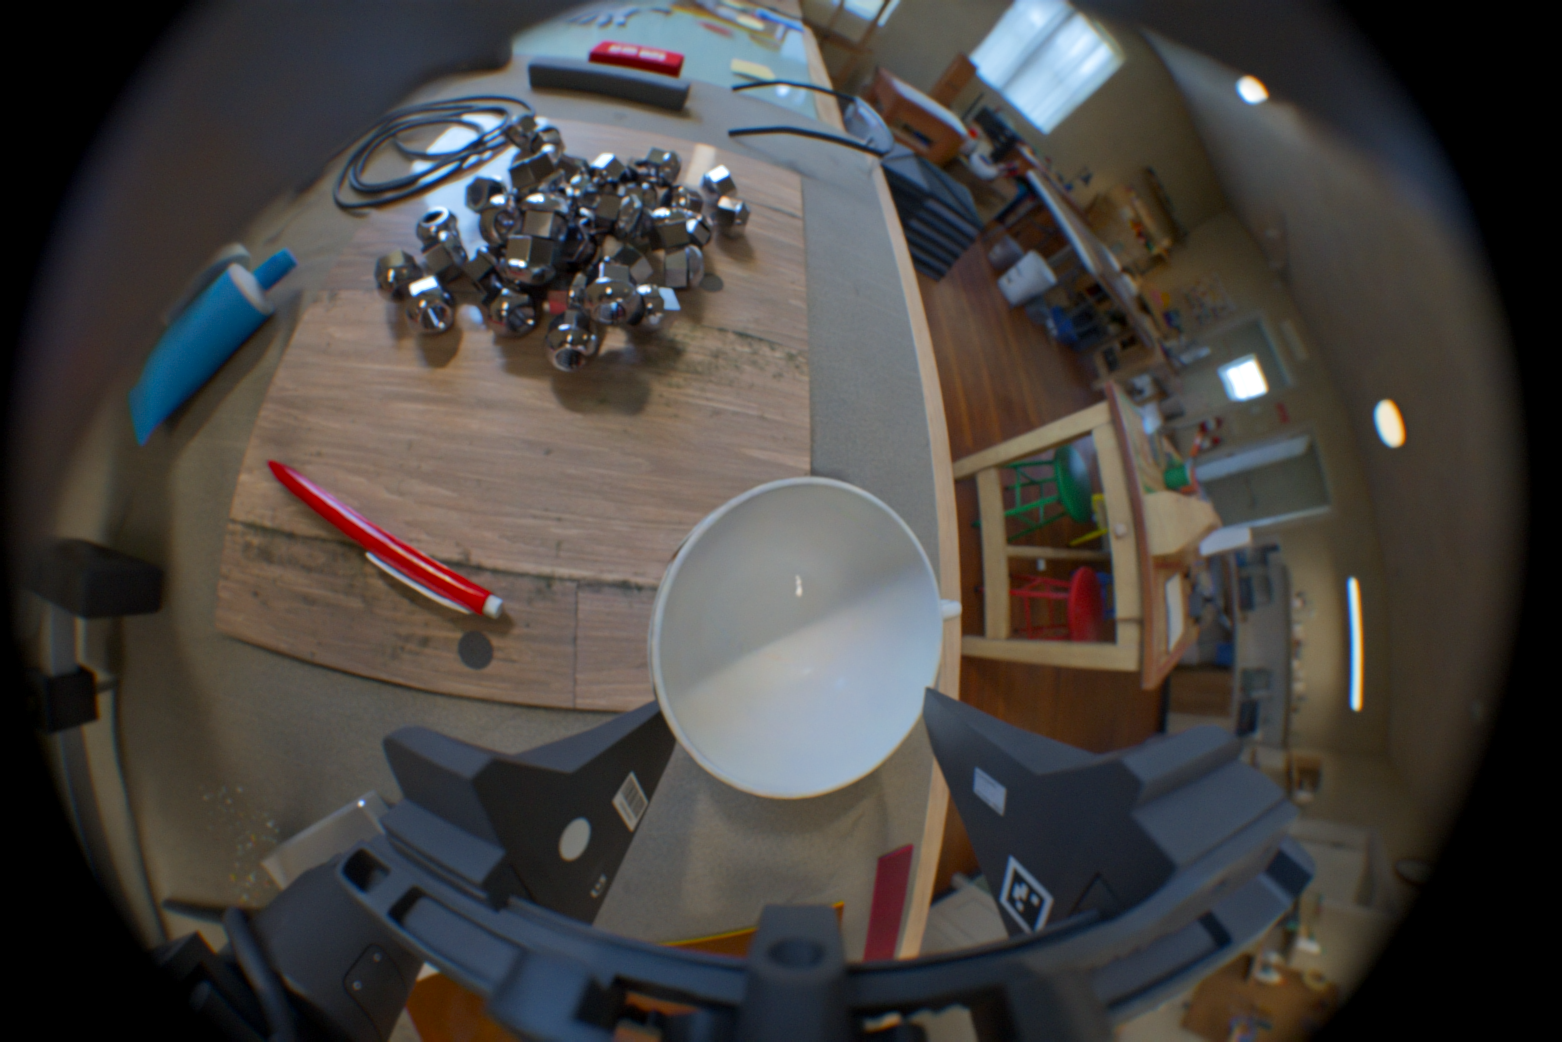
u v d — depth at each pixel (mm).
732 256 188
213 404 64
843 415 193
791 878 127
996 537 1248
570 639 122
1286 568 1529
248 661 60
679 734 79
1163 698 2344
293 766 59
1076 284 2948
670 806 121
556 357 127
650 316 139
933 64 1738
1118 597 756
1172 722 2128
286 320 87
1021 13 1073
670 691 95
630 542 138
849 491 112
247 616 63
